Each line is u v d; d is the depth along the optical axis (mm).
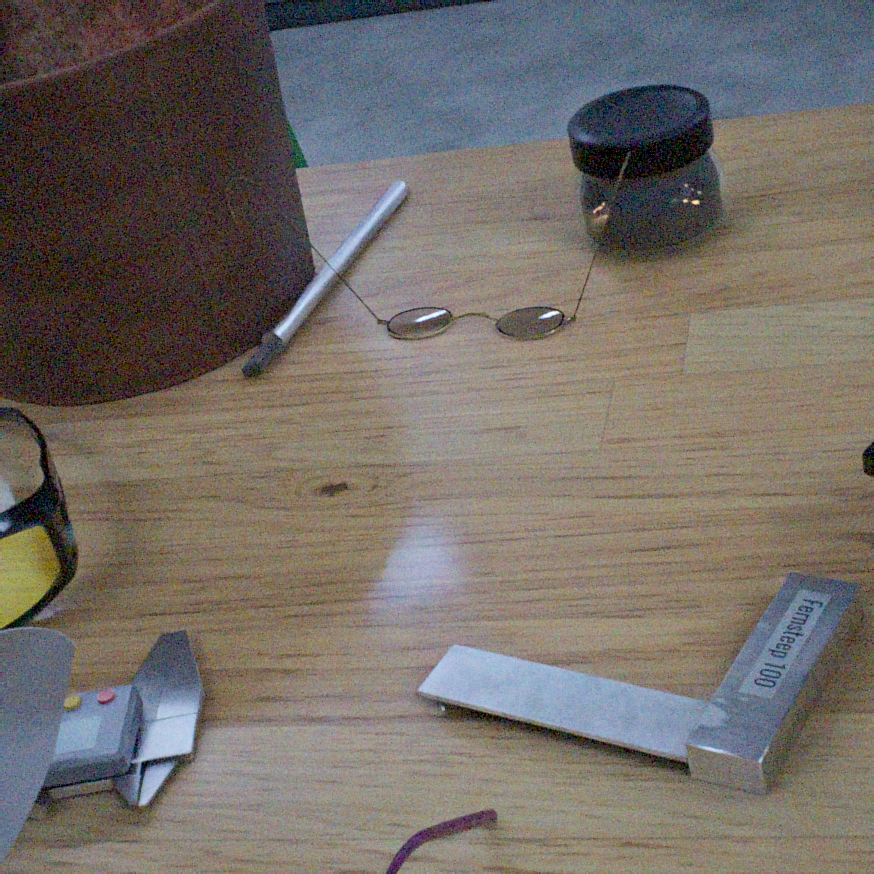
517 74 3296
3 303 639
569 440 571
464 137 3092
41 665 423
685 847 413
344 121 3277
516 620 498
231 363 665
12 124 591
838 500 514
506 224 717
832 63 3029
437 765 454
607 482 546
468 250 704
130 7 728
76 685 515
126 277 630
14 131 592
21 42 730
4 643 410
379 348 650
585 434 572
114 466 618
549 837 425
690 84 3082
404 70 3440
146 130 605
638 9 3456
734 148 733
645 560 509
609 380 597
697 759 426
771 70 3059
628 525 525
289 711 485
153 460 616
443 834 407
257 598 533
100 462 622
